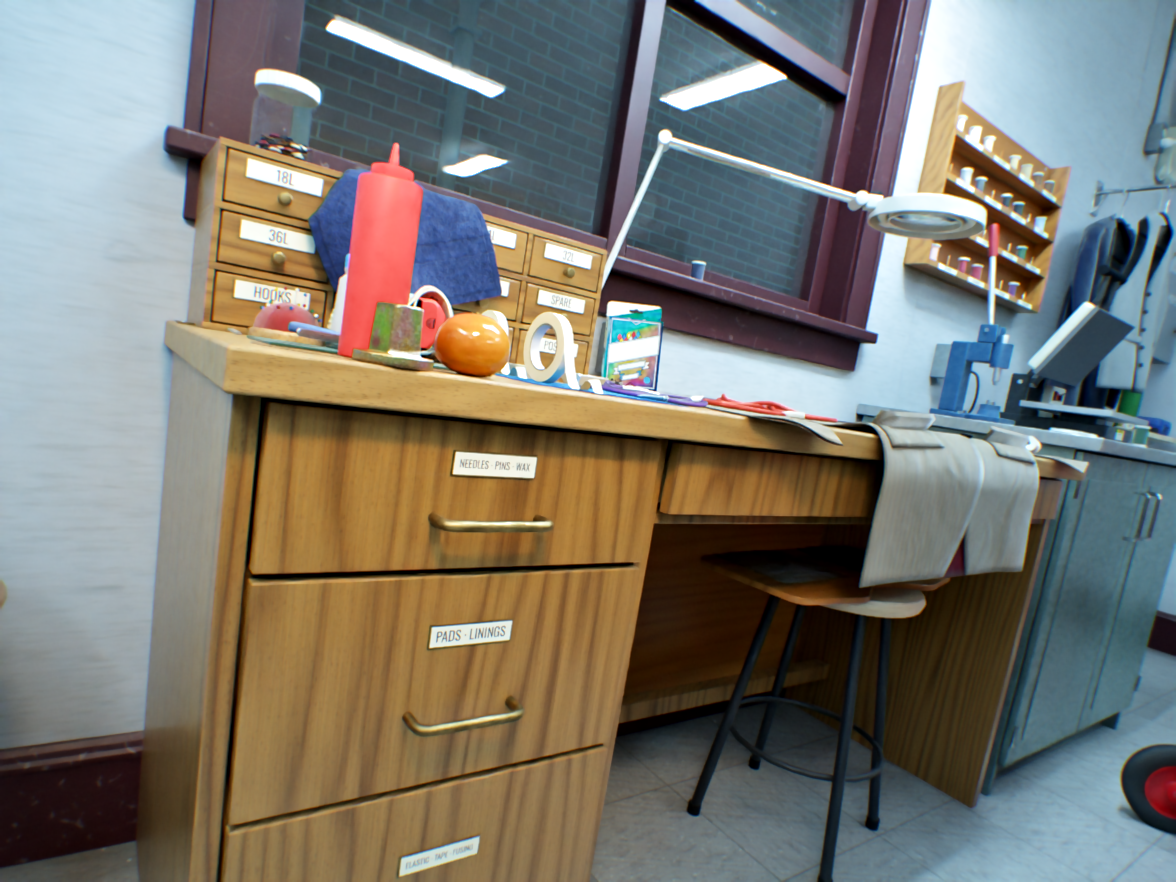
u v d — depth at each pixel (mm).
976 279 2032
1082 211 2501
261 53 954
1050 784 1696
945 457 1029
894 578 997
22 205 850
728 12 1503
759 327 1622
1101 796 1673
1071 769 1795
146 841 903
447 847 698
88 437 934
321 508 563
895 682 1693
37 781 960
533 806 756
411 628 630
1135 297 2302
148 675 1000
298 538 556
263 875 593
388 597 611
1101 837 1490
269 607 553
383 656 619
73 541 946
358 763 625
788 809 1422
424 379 567
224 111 942
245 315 832
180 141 894
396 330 559
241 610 558
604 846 1219
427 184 1203
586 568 743
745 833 1320
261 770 574
